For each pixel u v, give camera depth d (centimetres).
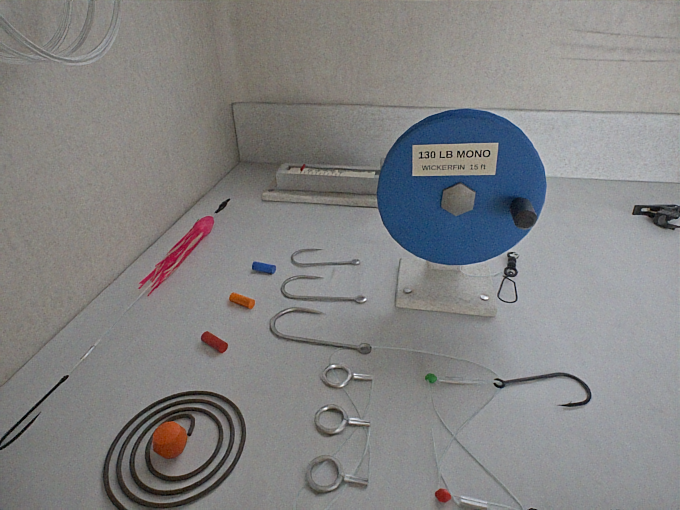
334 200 63.6
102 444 31.2
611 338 39.4
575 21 60.6
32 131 37.2
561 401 33.6
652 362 36.8
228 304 44.6
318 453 30.3
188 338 40.4
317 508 27.1
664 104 64.0
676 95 63.1
